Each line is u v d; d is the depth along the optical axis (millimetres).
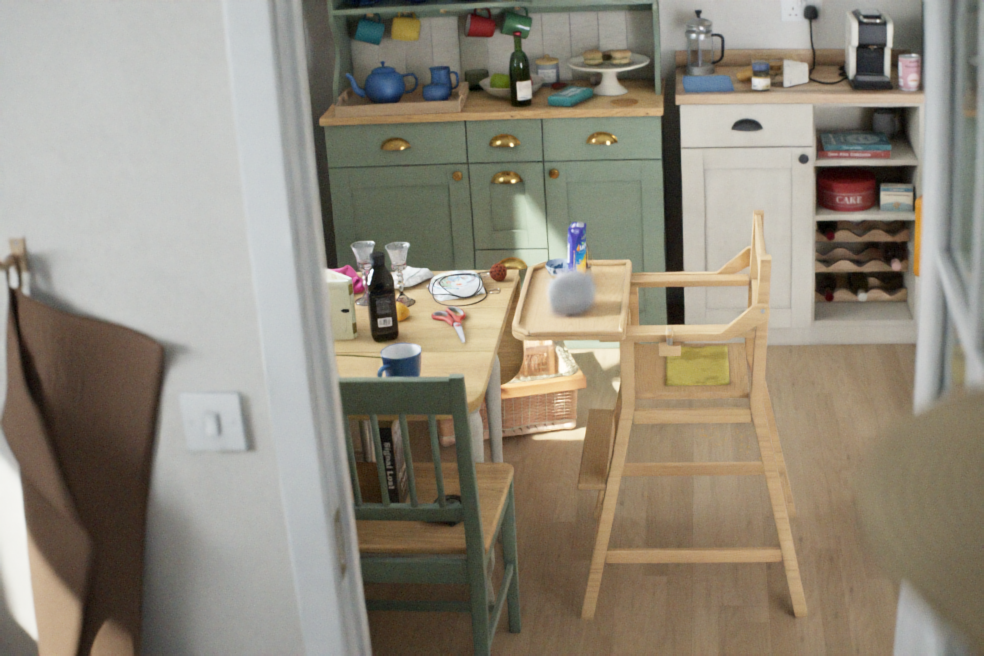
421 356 3336
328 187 5548
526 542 4016
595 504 4098
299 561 2065
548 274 3776
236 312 1946
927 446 699
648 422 3520
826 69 5067
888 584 3678
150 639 2172
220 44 1810
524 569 3887
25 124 1879
